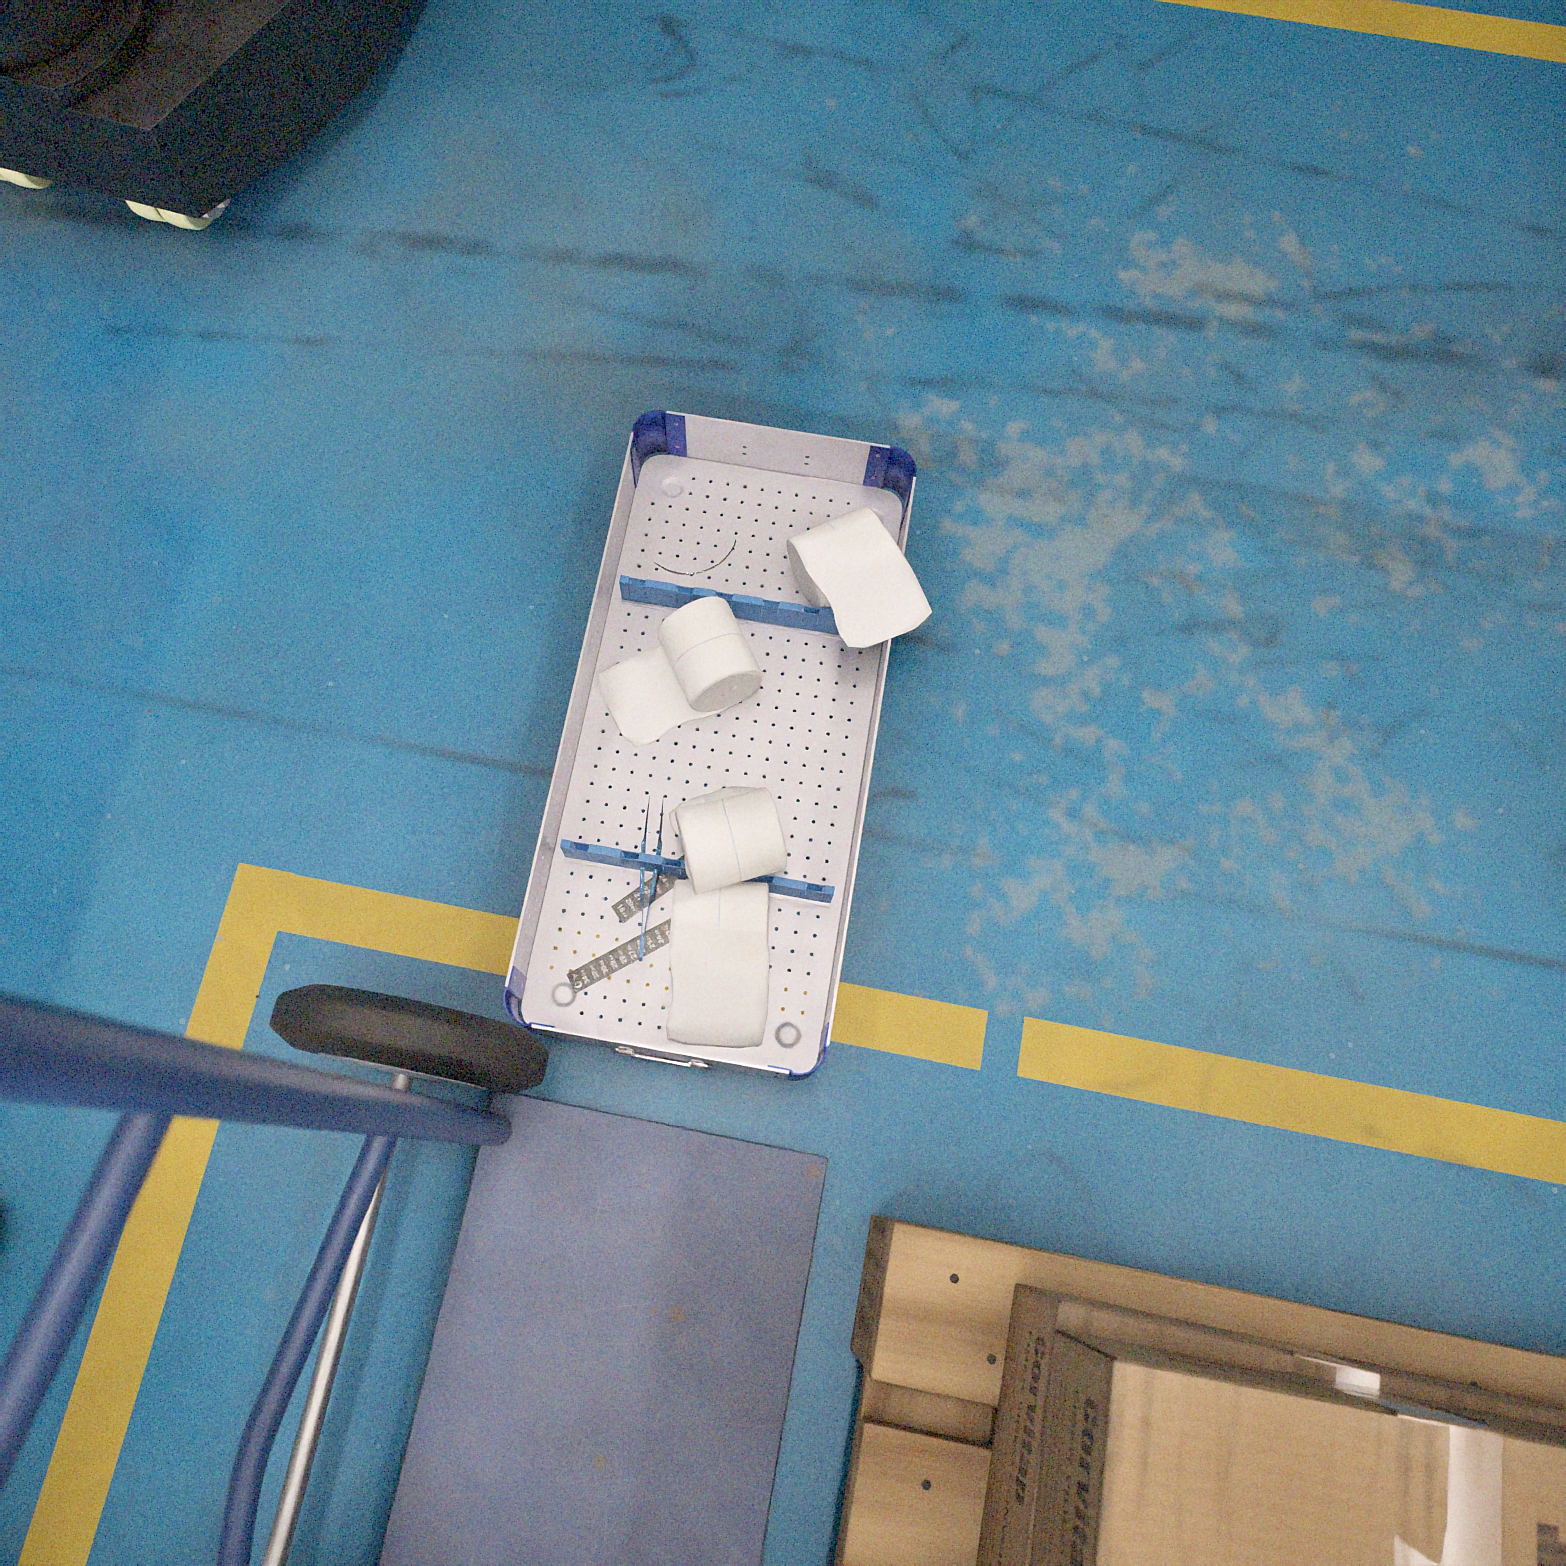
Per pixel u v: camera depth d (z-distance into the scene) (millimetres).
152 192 1149
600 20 1319
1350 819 1074
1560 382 1197
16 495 1158
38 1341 363
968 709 1101
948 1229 978
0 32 1026
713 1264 964
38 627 1121
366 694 1103
